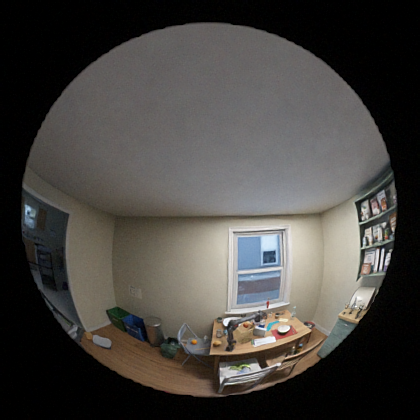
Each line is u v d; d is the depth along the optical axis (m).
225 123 0.350
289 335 0.496
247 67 0.129
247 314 1.176
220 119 0.334
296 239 1.446
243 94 0.227
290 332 0.540
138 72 0.113
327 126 0.216
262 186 0.802
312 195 0.868
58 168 0.319
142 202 1.156
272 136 0.377
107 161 0.478
